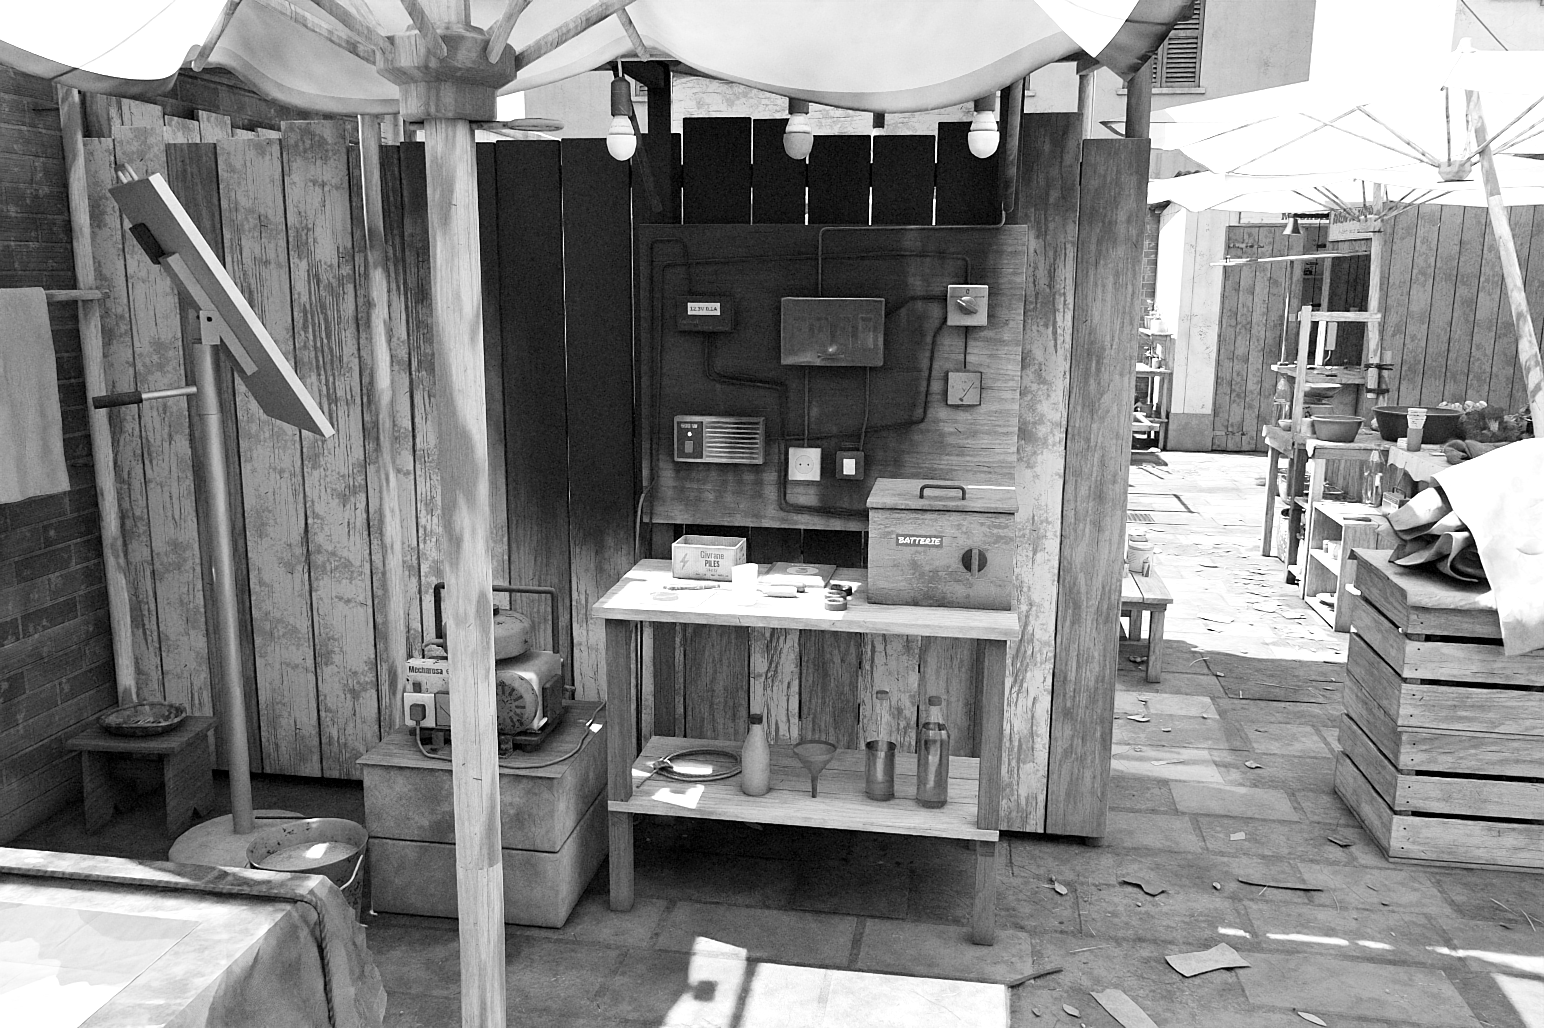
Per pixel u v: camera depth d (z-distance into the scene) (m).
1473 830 3.347
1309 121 5.397
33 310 3.241
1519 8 10.188
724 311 3.220
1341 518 5.577
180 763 3.497
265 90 1.943
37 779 3.551
